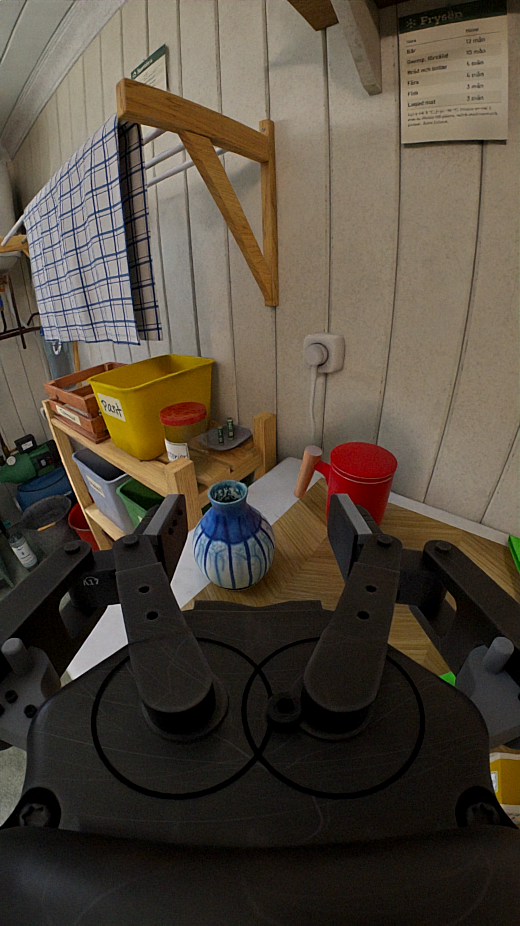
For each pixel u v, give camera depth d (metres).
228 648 0.057
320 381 0.605
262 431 0.675
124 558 0.085
